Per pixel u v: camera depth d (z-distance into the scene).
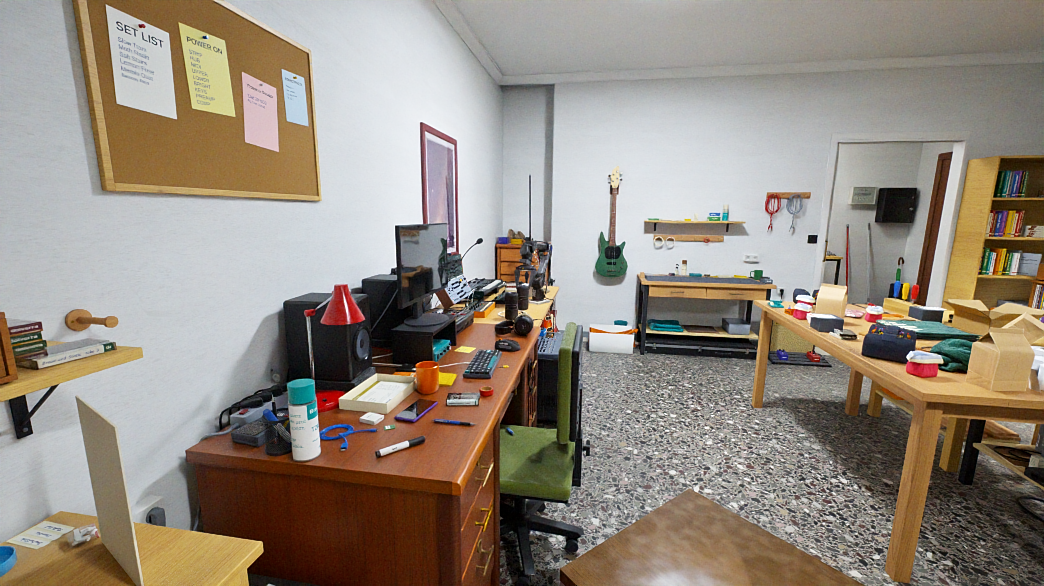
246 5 1.381
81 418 0.789
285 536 1.179
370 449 1.183
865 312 2.788
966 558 1.807
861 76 4.117
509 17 3.249
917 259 5.837
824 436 2.799
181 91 1.168
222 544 0.841
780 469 2.431
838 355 2.162
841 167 6.036
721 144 4.423
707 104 4.382
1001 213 3.900
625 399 3.334
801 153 4.314
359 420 1.347
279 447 1.145
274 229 1.539
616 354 4.405
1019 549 1.859
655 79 4.424
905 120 4.117
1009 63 3.898
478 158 4.074
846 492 2.233
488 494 1.462
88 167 0.972
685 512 1.402
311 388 1.108
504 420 2.093
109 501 0.764
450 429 1.296
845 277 6.267
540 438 1.911
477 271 4.195
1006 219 3.904
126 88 1.032
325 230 1.828
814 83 4.192
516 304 2.619
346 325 1.519
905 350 1.796
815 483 2.306
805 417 3.061
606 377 3.781
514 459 1.747
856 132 4.202
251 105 1.401
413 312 2.056
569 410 1.538
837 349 2.063
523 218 5.160
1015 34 3.473
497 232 4.967
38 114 0.882
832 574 1.164
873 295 6.245
